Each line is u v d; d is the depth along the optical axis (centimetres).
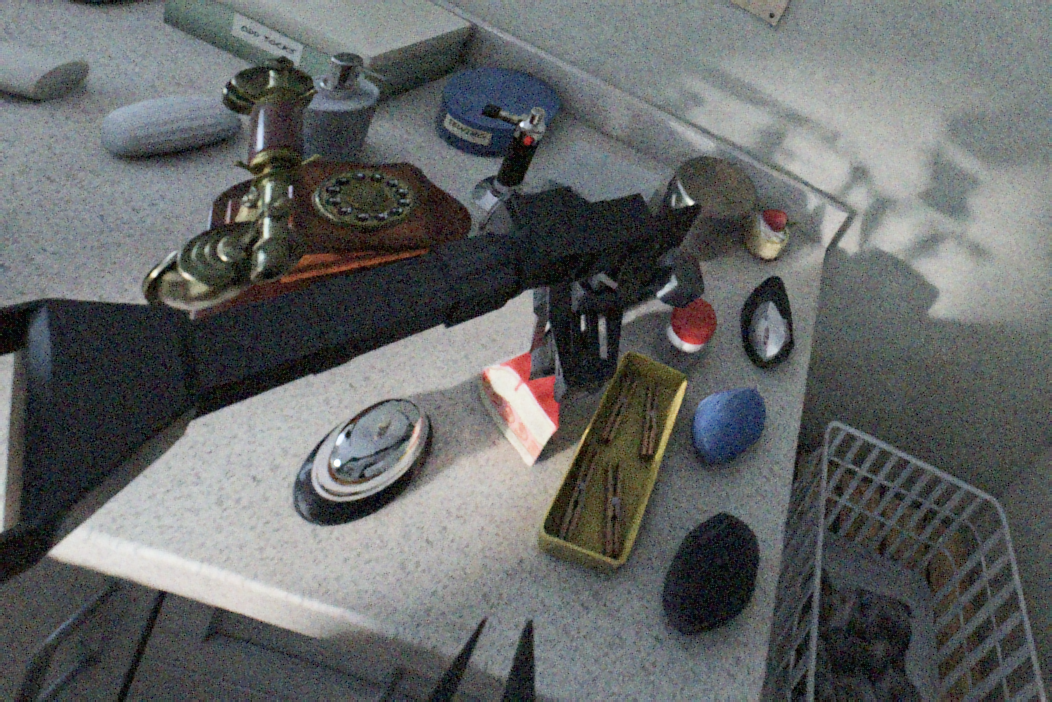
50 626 49.9
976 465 118.7
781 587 89.2
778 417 69.3
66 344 25.1
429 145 77.8
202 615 47.9
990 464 118.2
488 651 44.2
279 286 51.4
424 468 50.4
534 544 49.7
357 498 46.0
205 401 26.4
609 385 59.8
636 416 61.1
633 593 50.2
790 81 93.9
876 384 114.3
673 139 95.8
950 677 96.0
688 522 56.1
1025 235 99.7
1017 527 113.3
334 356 29.8
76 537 41.2
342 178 56.2
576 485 53.0
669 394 64.6
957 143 95.0
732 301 80.2
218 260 41.6
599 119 95.8
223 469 45.7
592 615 48.1
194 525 43.1
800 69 93.0
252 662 49.5
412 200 59.4
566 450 56.0
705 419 60.9
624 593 50.0
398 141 76.1
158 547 41.9
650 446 58.5
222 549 42.8
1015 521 114.3
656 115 94.5
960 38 88.8
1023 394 111.5
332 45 73.3
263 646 49.9
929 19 88.2
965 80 91.0
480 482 51.2
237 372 27.0
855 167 98.3
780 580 90.0
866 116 94.8
